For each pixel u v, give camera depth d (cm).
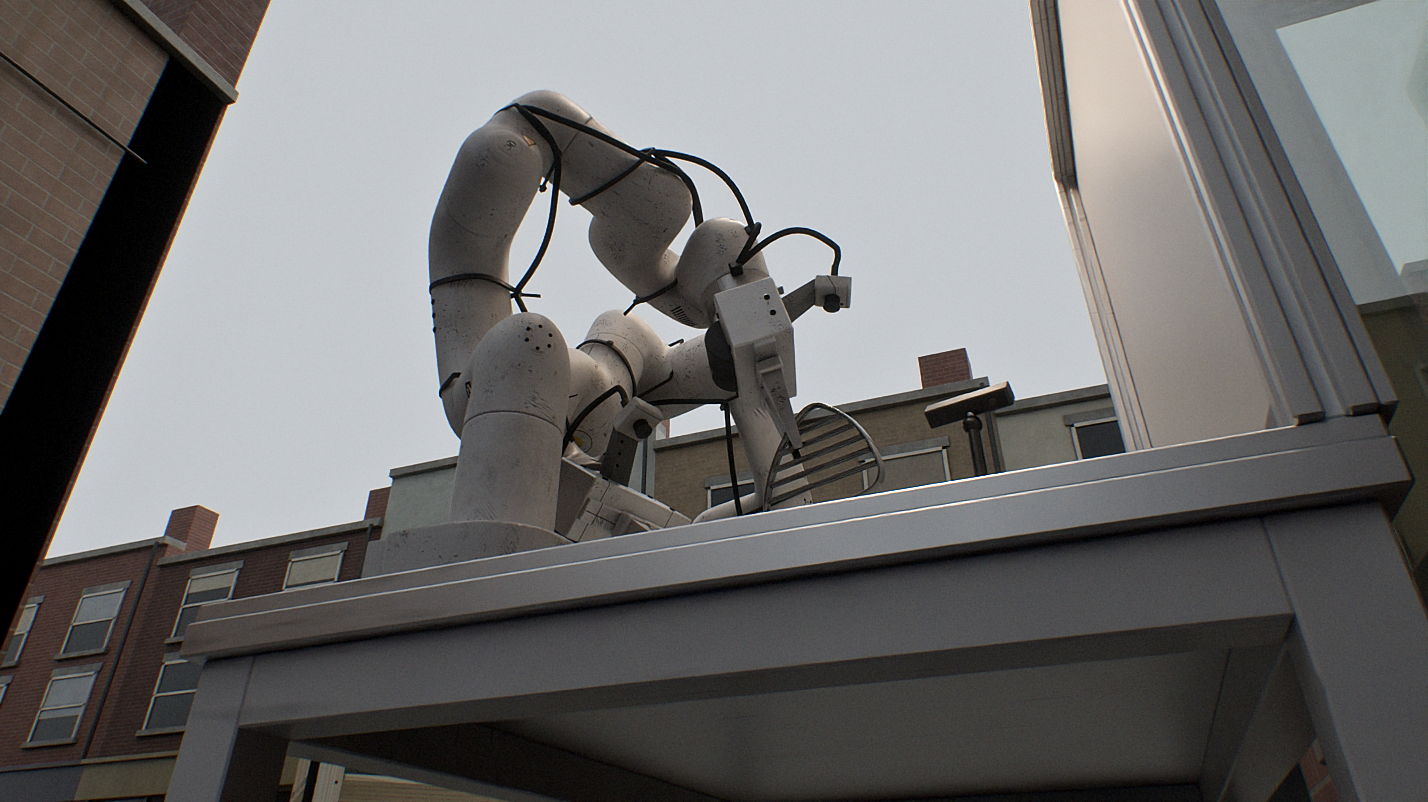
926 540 39.1
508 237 89.6
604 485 80.8
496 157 81.7
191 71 414.9
